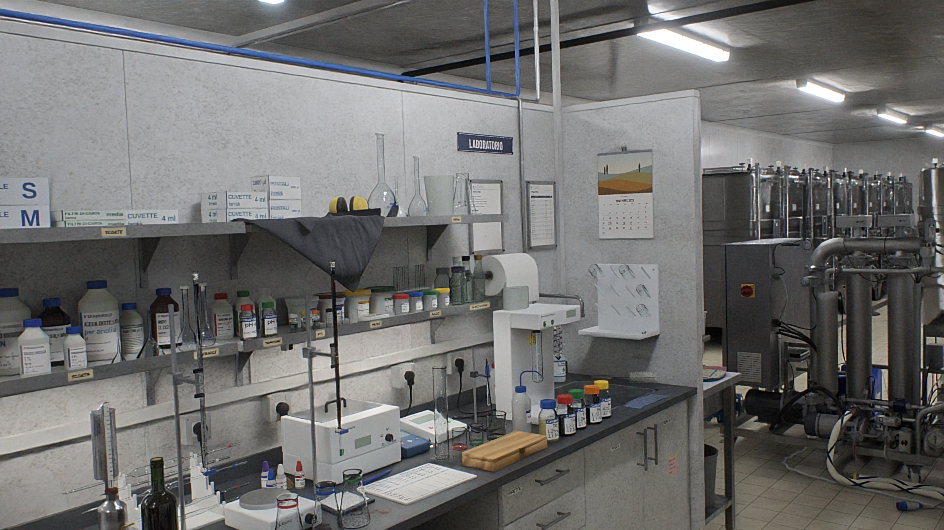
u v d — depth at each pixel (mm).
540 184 3805
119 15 4832
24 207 1857
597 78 7681
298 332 2404
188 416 2339
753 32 5896
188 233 2044
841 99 9161
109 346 2070
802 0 4615
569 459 2823
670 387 3592
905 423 5039
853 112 11254
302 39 5629
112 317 2077
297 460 2489
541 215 3820
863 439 4990
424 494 2289
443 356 3276
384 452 2557
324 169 2785
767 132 13791
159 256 2309
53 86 2074
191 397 2374
